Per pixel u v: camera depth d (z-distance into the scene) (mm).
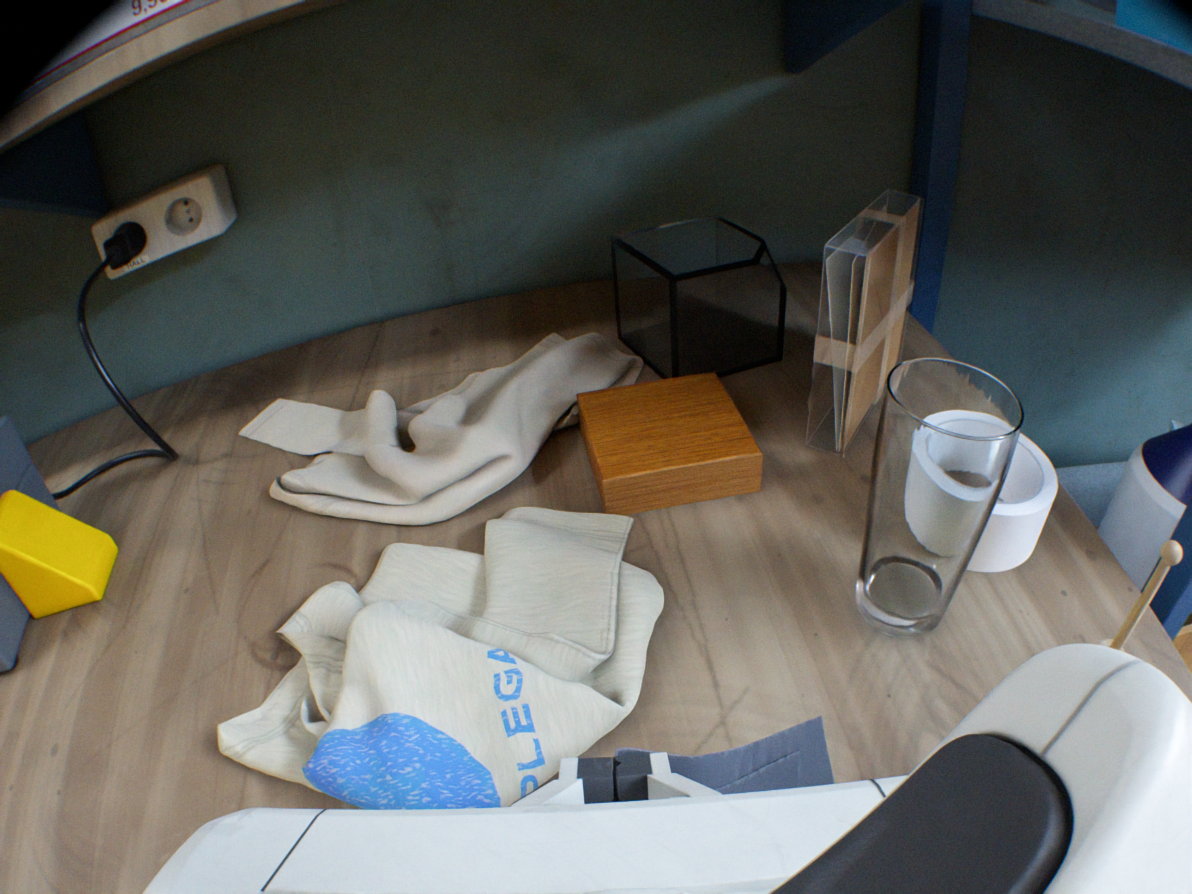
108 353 599
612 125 572
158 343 615
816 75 552
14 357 548
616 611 394
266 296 621
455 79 503
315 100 480
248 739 363
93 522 517
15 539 399
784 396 552
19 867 318
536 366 527
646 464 455
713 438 469
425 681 361
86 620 444
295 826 155
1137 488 531
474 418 505
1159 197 670
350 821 158
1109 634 399
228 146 485
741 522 466
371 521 484
